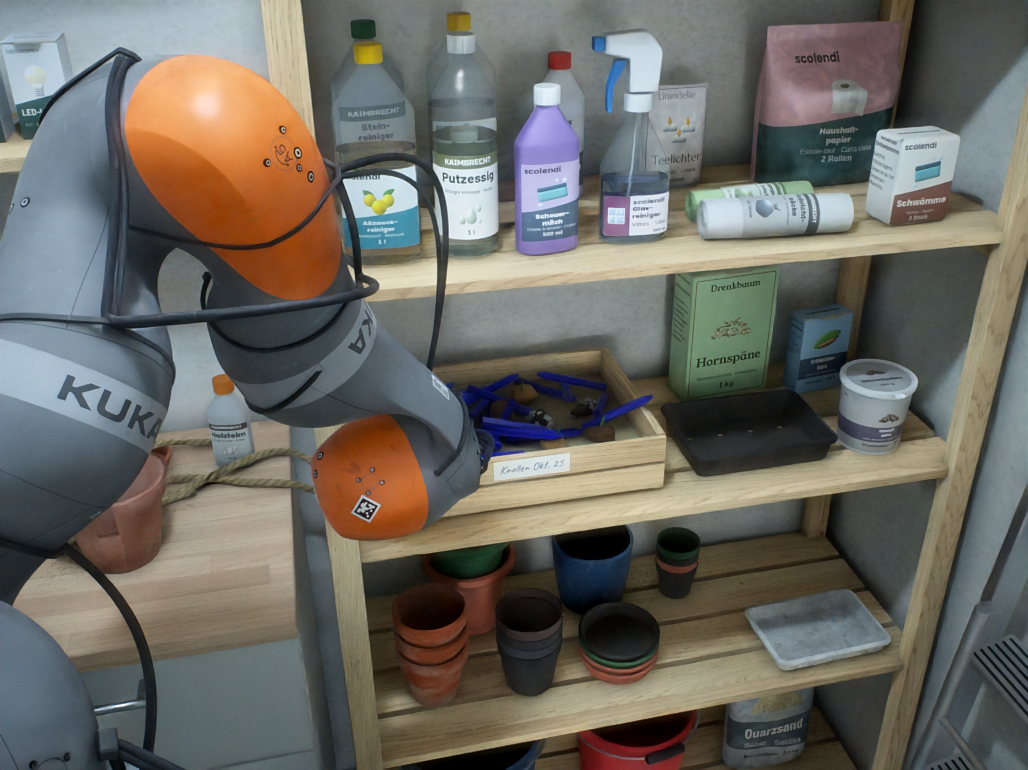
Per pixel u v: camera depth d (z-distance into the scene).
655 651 1.673
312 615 1.750
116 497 0.683
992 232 1.350
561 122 1.210
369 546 1.360
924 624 1.671
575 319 1.712
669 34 1.522
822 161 1.504
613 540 1.876
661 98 1.460
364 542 1.368
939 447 1.584
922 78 1.587
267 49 1.017
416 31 1.434
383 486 0.942
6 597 0.688
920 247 1.330
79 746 0.611
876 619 1.818
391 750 1.555
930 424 1.669
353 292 0.693
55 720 0.596
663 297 1.733
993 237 1.350
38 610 1.246
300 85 1.041
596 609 1.742
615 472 1.441
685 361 1.676
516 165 1.228
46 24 1.320
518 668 1.614
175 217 0.691
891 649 1.750
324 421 0.867
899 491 1.785
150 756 0.637
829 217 1.316
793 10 1.551
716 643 1.763
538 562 1.941
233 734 1.329
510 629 1.575
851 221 1.325
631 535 1.810
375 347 0.876
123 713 1.270
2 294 0.652
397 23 1.423
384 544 1.364
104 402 0.642
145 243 0.737
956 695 1.500
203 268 1.519
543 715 1.617
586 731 1.822
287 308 0.659
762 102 1.491
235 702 1.305
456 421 0.960
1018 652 1.431
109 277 0.646
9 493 0.622
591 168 1.592
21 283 0.654
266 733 1.342
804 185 1.404
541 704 1.638
